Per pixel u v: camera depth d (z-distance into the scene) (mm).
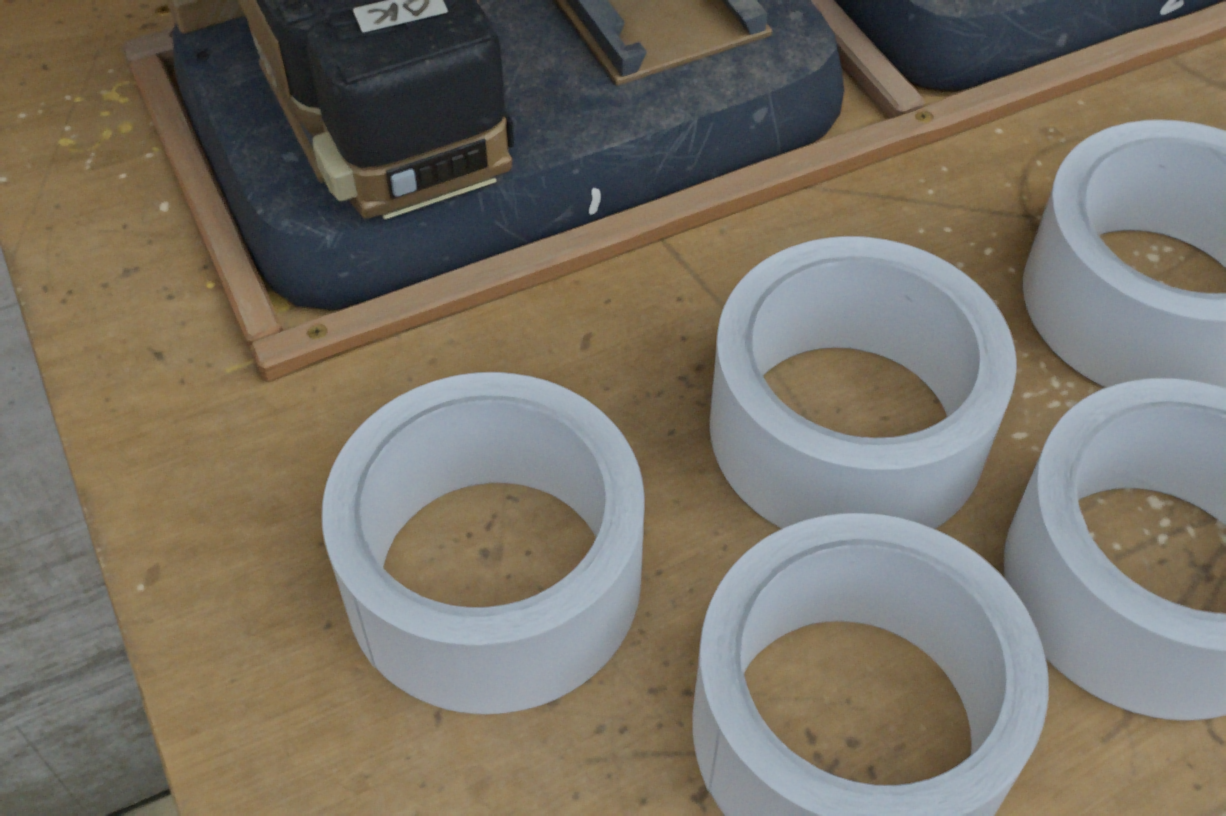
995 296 561
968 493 498
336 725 455
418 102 486
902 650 470
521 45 590
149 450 518
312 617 477
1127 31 642
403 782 443
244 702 459
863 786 392
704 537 496
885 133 600
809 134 599
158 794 1373
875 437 521
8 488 963
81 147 611
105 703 1213
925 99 629
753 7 585
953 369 512
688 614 478
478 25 487
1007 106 617
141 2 669
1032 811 438
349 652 470
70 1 670
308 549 493
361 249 534
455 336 549
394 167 505
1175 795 441
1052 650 462
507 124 521
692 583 485
